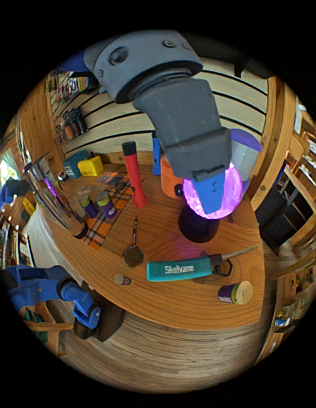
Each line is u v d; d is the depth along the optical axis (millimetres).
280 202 648
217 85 105
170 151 57
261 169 220
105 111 241
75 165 373
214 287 134
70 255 168
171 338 414
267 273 613
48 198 97
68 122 198
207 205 100
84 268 155
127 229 219
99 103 208
